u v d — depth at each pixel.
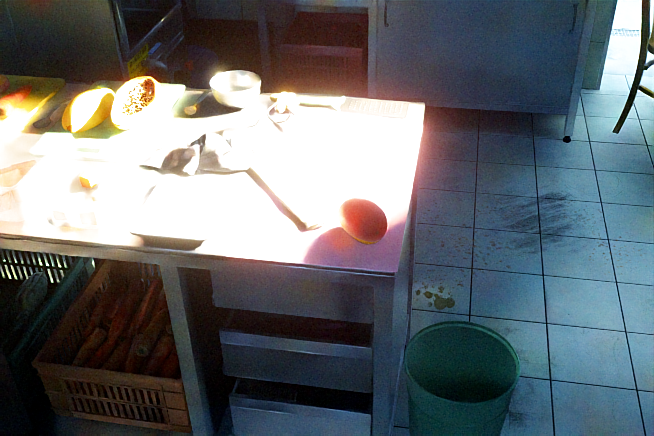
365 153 1.742
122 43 2.294
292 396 2.037
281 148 1.771
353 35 3.655
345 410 1.811
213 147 1.683
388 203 1.574
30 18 2.286
